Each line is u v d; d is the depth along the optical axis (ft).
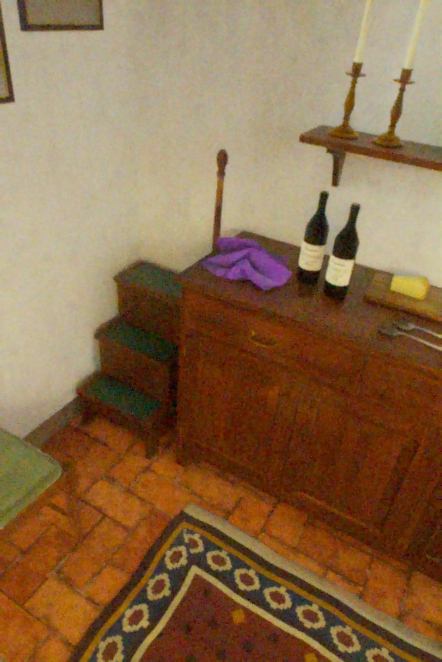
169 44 5.790
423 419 4.597
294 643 5.121
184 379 6.053
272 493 6.209
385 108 4.953
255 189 6.100
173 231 7.066
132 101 6.313
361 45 4.489
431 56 4.559
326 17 4.843
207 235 6.796
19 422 6.526
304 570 5.788
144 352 6.694
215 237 6.248
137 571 5.631
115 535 6.002
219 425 6.130
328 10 4.807
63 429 7.359
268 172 5.909
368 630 5.283
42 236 5.765
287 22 5.041
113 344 6.837
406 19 4.525
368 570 5.873
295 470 5.804
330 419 5.172
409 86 4.759
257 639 5.127
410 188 5.184
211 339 5.495
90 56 5.476
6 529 4.479
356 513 5.628
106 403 6.854
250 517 6.348
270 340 5.081
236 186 6.215
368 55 4.812
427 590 5.719
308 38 5.011
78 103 5.556
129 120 6.386
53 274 6.136
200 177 6.420
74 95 5.468
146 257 7.572
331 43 4.927
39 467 4.958
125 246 7.236
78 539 5.723
